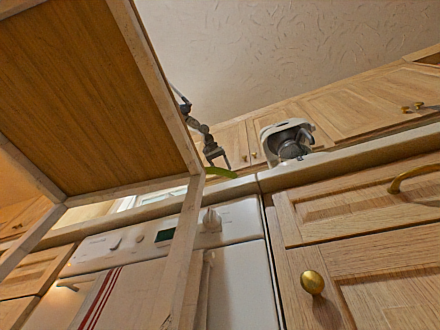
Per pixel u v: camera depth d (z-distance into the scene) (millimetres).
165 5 1746
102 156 486
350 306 273
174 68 2045
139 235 542
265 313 297
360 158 454
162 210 573
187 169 504
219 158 1288
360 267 298
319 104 1382
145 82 381
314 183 464
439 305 238
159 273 366
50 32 337
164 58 1993
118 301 353
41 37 341
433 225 307
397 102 1060
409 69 1315
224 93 2184
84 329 330
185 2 1732
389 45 1889
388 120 968
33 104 412
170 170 507
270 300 308
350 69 2018
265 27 1826
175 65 2028
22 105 413
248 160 1141
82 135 452
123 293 362
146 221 584
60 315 431
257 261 366
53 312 444
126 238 553
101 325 328
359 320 258
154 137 452
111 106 411
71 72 373
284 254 375
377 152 444
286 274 345
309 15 1768
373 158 453
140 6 1754
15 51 355
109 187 547
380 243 314
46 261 621
